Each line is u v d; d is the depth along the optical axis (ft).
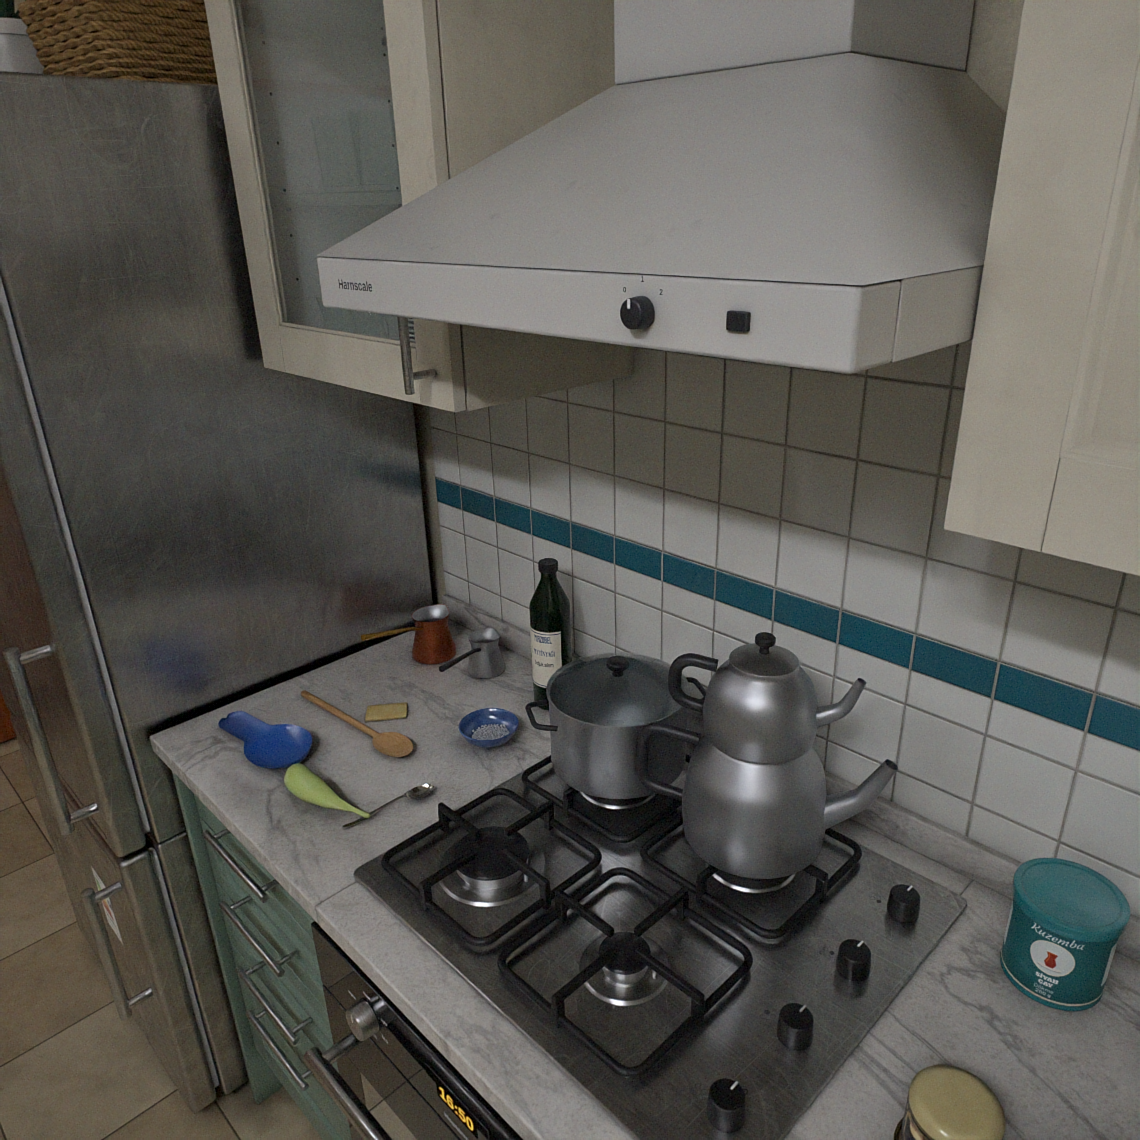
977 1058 2.855
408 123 3.154
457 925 3.333
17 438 3.954
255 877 4.523
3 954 7.129
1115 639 2.951
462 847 3.696
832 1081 2.794
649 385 4.093
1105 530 1.900
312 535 5.148
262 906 4.614
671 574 4.350
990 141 2.480
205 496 4.634
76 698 4.447
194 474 4.562
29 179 3.729
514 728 4.576
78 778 4.976
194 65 4.283
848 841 3.716
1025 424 1.952
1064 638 3.071
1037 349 1.889
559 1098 2.764
